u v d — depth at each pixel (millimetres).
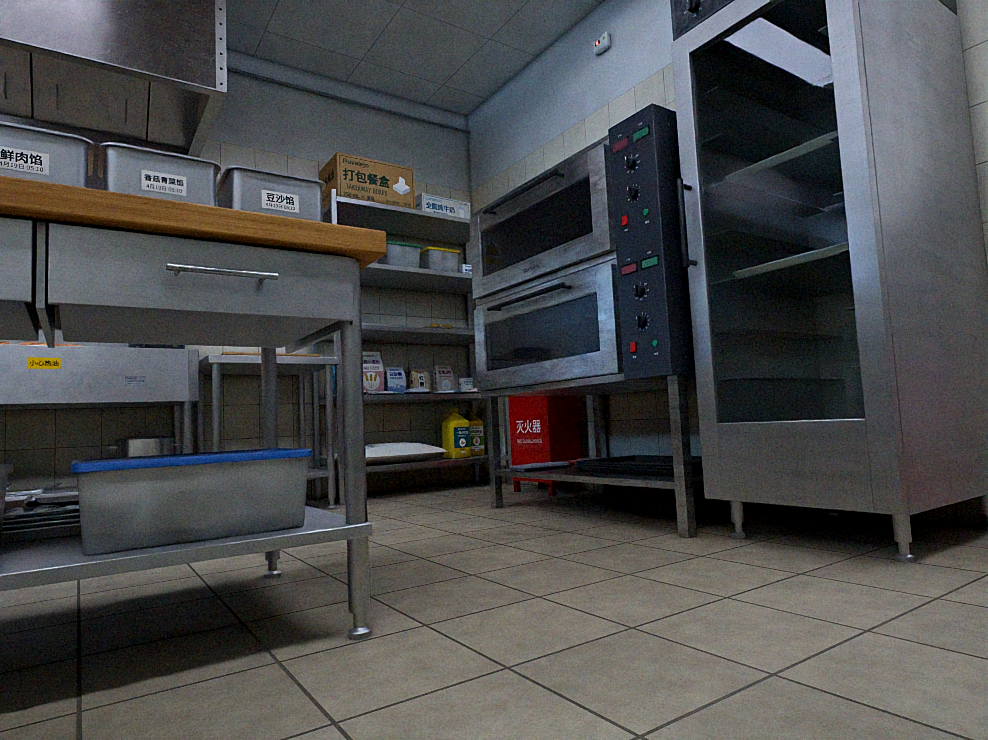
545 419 3485
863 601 1311
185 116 3415
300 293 1189
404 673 1045
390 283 4160
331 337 3916
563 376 2525
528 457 3615
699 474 2344
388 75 4187
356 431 1264
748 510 2596
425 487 4276
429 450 3875
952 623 1155
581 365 2435
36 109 3093
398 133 4444
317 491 3839
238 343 1529
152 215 1033
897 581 1447
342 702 945
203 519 1174
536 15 3643
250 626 1344
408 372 4311
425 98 4502
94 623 1423
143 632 1339
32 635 1356
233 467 3618
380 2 3468
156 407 3425
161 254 1060
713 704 880
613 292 2296
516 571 1726
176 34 2725
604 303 2330
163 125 3388
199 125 3107
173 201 1054
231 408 3642
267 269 1158
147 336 1362
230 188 1170
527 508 2982
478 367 3061
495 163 4467
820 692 901
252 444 3689
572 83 3773
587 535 2211
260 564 1986
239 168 1166
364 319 4164
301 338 1556
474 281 3096
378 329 3717
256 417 3716
